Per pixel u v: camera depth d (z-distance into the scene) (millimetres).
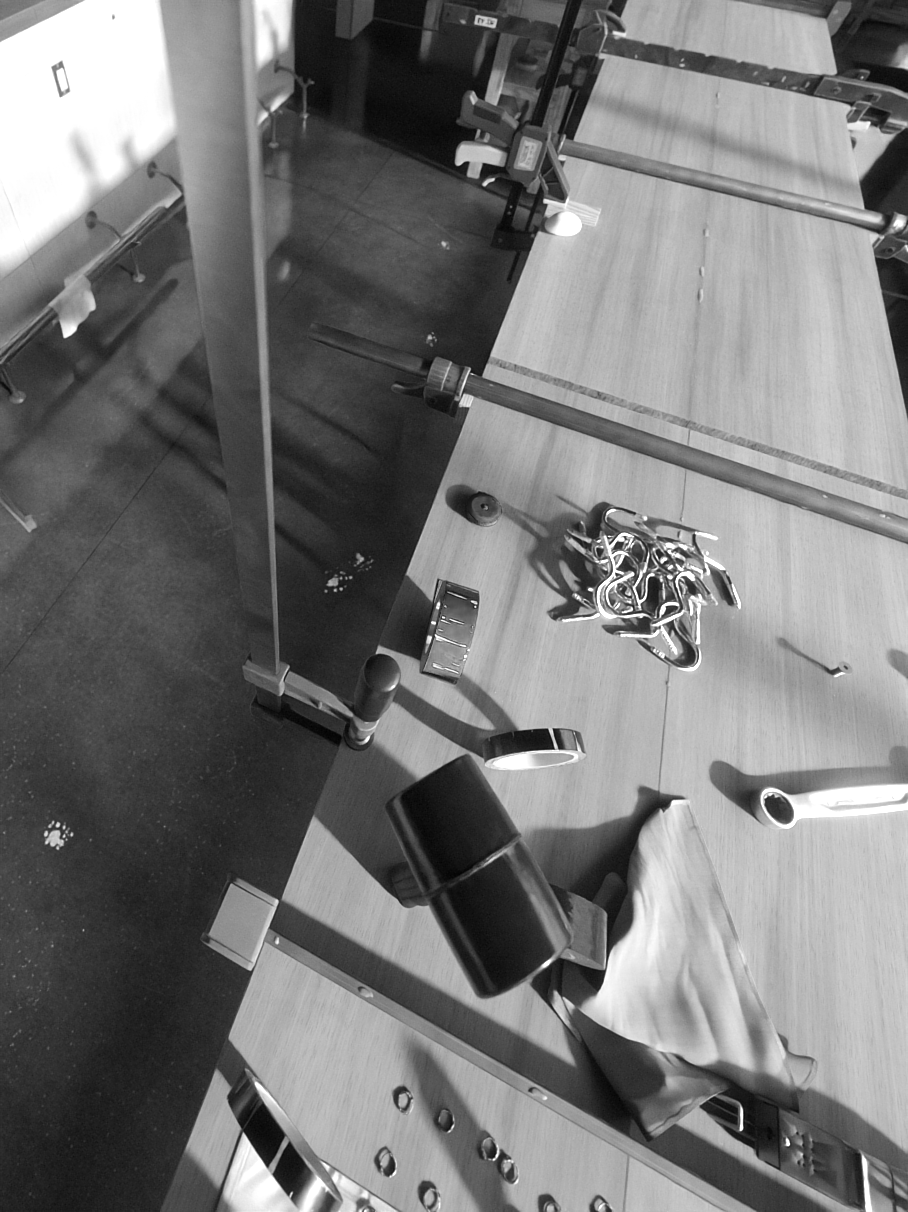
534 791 675
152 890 1460
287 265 2949
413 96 4120
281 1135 442
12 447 2229
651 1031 542
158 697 1726
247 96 194
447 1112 523
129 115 2691
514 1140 515
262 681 662
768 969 591
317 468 2230
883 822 671
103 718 1686
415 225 3199
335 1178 497
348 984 544
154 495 2131
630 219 1380
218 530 2058
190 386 2448
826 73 1931
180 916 1432
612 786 681
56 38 2202
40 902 1437
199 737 1668
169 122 2967
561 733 616
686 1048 537
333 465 2242
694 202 1435
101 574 1944
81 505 2094
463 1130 517
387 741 700
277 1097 524
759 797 665
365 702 548
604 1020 541
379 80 4250
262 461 349
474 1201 494
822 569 859
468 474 933
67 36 2243
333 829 645
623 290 1222
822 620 812
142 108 2753
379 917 602
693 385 1068
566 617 792
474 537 866
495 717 721
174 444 2269
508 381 1056
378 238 3115
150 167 2939
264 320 270
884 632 806
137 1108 1242
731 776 693
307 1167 433
